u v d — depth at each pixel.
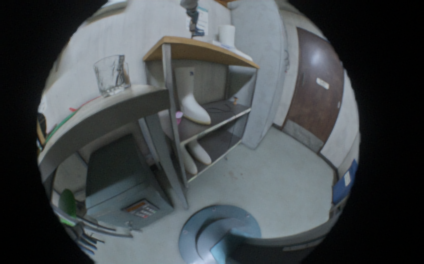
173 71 0.527
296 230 0.231
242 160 0.922
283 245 0.066
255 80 0.649
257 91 0.737
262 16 0.231
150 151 0.661
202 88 0.751
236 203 0.586
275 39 0.334
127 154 0.379
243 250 0.191
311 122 0.838
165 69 0.232
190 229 0.421
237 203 0.585
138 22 0.195
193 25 0.271
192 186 0.719
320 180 0.473
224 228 0.362
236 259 0.153
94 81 0.245
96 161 0.318
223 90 0.933
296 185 0.579
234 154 0.994
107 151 0.383
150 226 0.431
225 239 0.299
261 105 0.766
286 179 0.667
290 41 0.487
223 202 0.604
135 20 0.173
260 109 0.791
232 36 0.439
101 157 0.344
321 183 0.434
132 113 0.096
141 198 0.274
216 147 0.942
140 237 0.342
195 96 0.749
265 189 0.640
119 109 0.083
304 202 0.400
